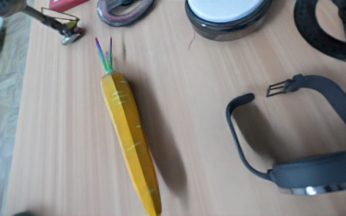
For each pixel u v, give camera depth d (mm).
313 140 125
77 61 232
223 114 150
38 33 285
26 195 189
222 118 149
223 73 162
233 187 131
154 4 220
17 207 187
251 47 161
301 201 116
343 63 134
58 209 171
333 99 117
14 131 1485
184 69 177
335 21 145
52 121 212
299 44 149
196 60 175
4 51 1962
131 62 202
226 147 141
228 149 140
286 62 147
